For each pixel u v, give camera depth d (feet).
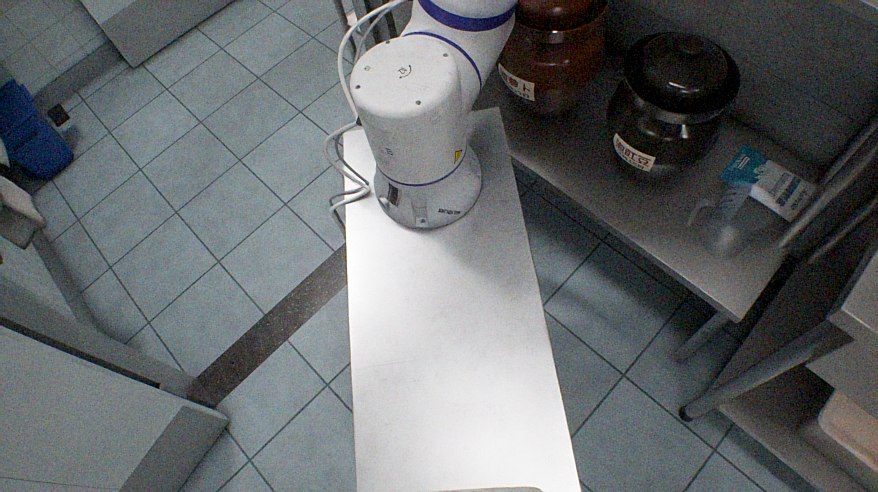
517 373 2.639
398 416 2.606
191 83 7.152
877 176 3.560
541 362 2.651
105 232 6.136
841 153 3.545
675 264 3.679
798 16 3.226
